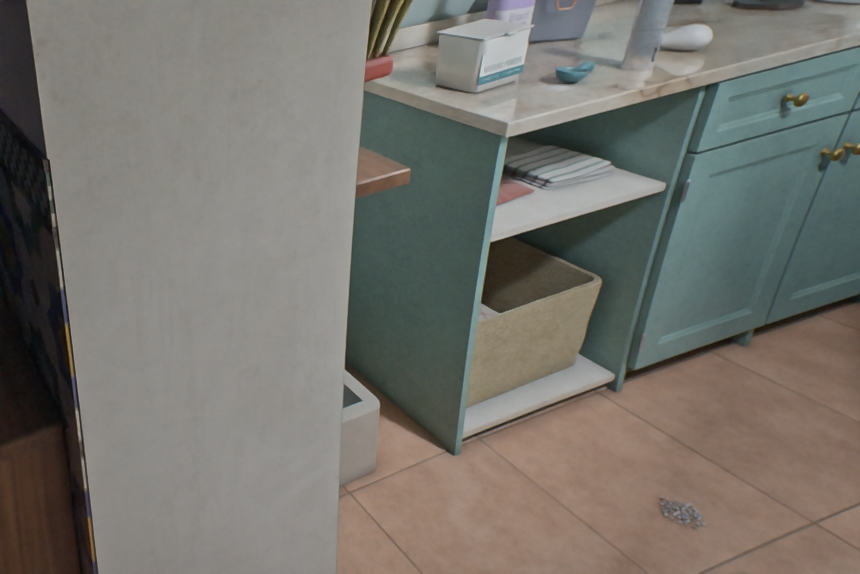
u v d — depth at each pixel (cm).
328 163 76.1
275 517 94.4
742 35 181.9
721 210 185.2
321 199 77.6
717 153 174.4
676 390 202.6
